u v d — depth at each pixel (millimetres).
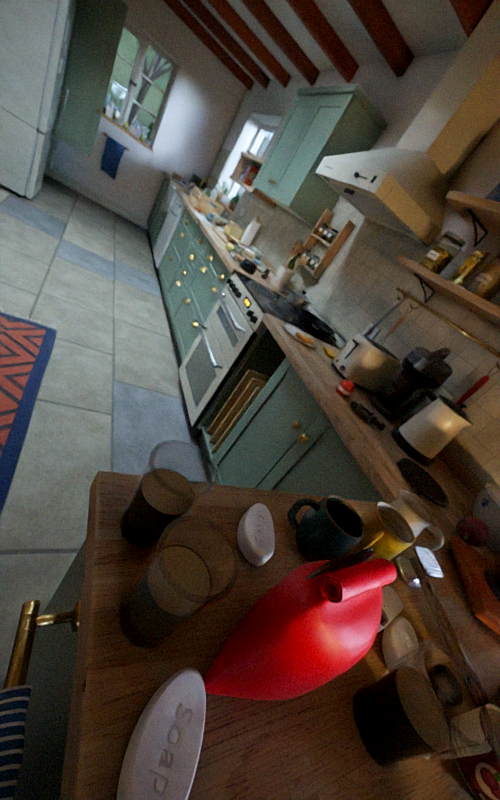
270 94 3950
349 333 1957
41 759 376
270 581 453
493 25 1448
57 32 2900
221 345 1937
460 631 597
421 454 1162
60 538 1210
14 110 3096
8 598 1013
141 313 2986
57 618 393
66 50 3256
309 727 347
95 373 2013
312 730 347
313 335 1853
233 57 4273
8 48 2882
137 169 4911
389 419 1371
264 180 2736
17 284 2274
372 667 441
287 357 1391
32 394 1626
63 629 448
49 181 4498
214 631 364
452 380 1411
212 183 4928
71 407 1708
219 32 3691
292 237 2735
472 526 857
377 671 440
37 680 484
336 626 268
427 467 1188
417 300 1578
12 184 3395
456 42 1840
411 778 369
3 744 307
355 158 1670
